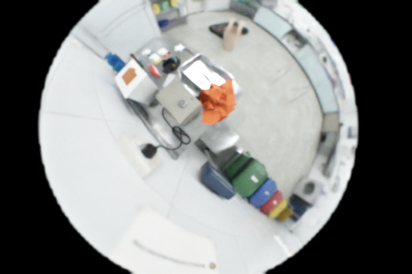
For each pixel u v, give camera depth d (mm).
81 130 84
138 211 93
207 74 467
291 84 1323
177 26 1366
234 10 1449
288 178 1243
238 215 335
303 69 1308
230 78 440
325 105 1030
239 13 1438
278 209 669
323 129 1134
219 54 1326
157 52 472
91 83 161
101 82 233
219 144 1190
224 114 455
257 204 686
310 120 1296
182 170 377
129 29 631
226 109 440
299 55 1081
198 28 1360
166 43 478
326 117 1083
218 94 416
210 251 74
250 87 1304
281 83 1318
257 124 1282
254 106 1293
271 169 1255
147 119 429
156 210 124
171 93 346
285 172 1249
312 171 1165
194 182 368
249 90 1302
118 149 166
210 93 403
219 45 1337
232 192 366
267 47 1358
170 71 468
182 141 442
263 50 1349
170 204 166
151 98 414
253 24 1407
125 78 265
